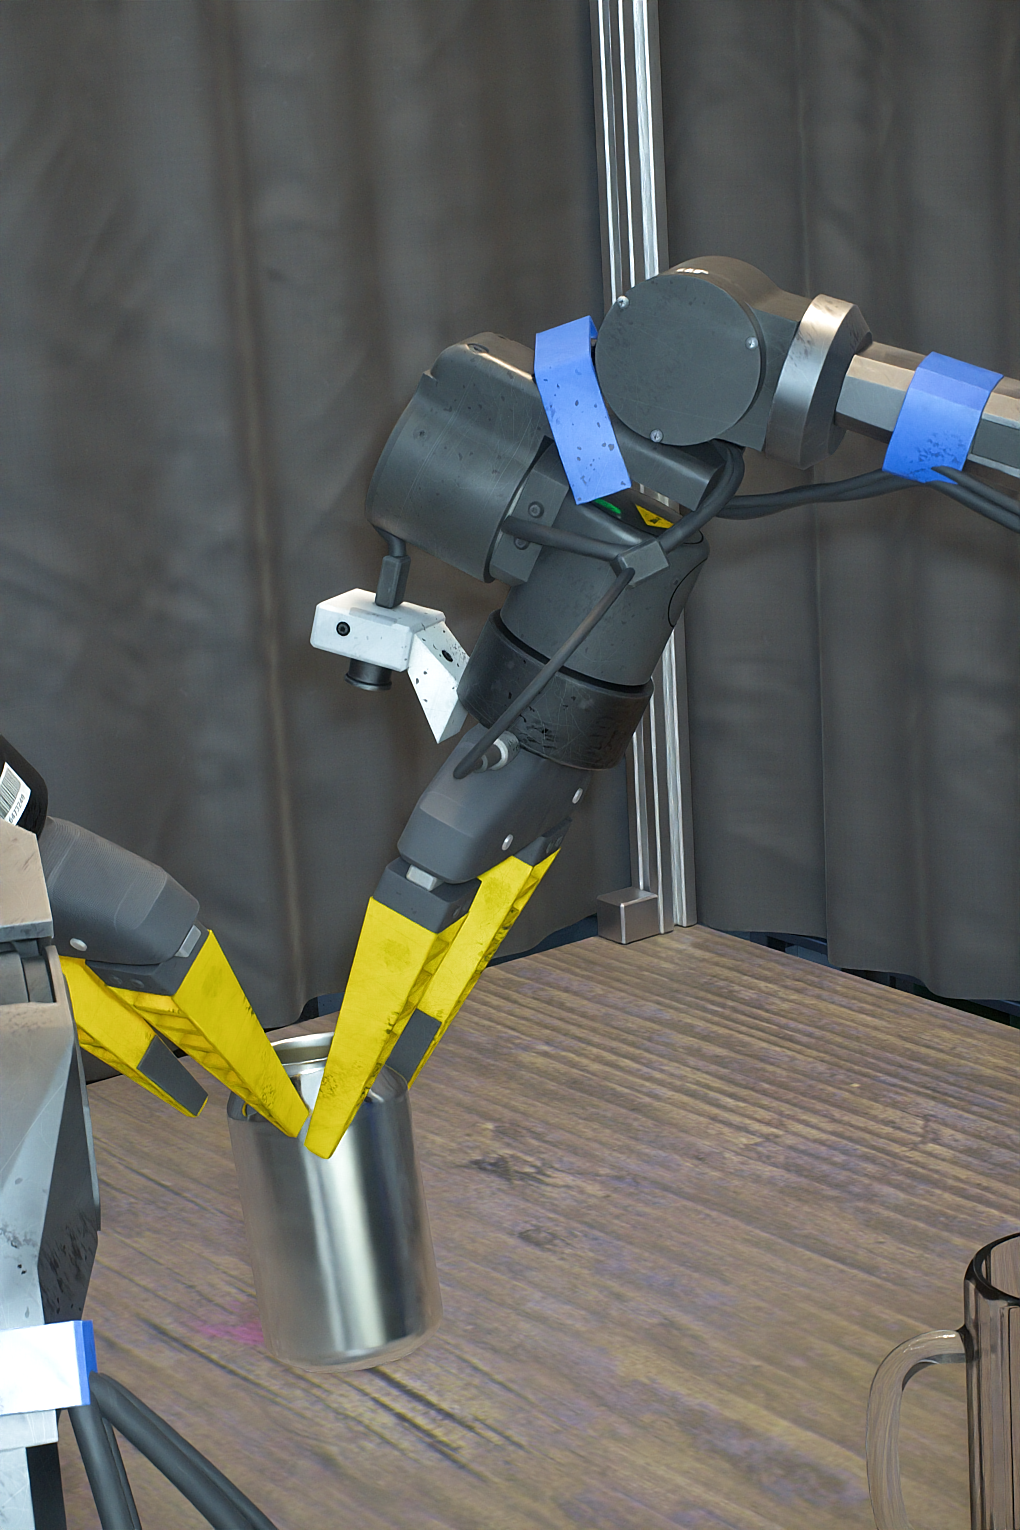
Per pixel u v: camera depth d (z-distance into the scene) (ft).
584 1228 5.373
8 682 5.961
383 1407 4.781
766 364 3.475
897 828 6.432
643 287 3.467
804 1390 4.758
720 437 3.512
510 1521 4.427
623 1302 5.086
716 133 6.407
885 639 6.346
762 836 6.762
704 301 3.451
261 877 6.333
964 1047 6.090
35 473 5.886
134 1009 3.551
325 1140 3.778
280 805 6.343
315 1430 4.722
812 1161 5.596
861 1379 4.782
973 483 3.423
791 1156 5.623
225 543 6.163
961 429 3.426
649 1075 6.040
